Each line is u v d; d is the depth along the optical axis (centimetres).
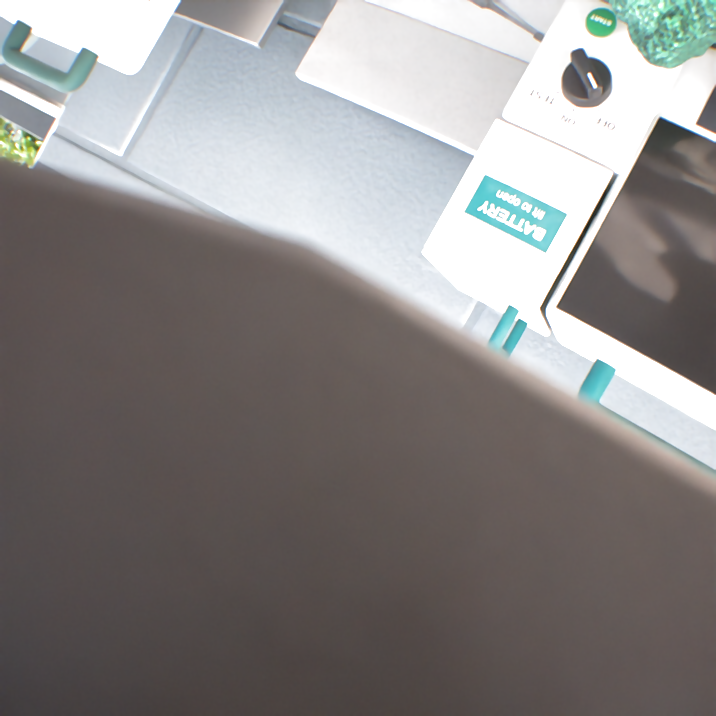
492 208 47.0
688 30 35.3
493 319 66.2
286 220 73.4
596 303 44.4
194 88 78.5
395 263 69.5
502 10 55.5
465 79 65.9
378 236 70.3
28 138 611.4
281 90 75.0
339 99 72.8
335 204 71.9
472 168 47.7
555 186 45.9
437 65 66.9
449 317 67.5
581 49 43.5
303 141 73.6
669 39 35.9
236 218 75.3
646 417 61.3
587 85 43.3
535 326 54.4
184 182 77.6
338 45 70.2
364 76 69.1
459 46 66.4
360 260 70.6
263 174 74.7
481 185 47.4
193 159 77.6
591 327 44.5
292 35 75.3
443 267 49.6
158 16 66.0
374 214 70.6
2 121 642.4
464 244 47.4
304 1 75.2
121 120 81.2
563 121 46.1
